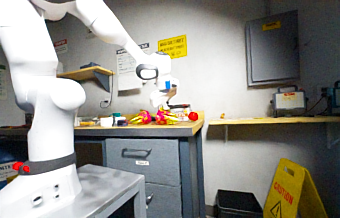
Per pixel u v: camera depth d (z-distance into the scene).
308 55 0.942
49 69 0.425
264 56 0.940
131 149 0.654
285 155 0.998
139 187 0.526
